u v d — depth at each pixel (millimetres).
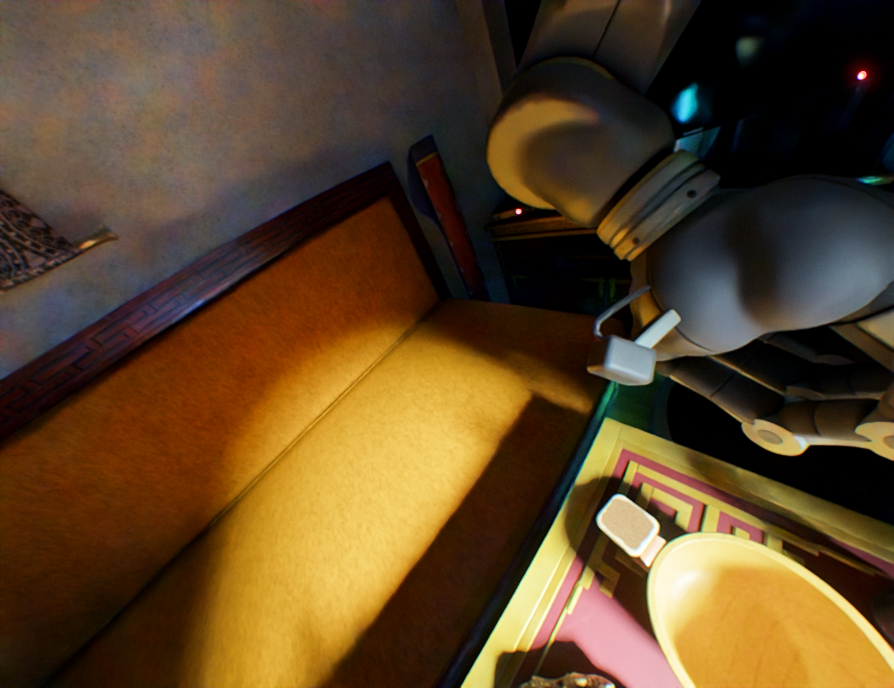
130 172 448
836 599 103
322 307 722
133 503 500
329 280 717
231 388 600
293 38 564
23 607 401
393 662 301
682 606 154
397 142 842
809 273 71
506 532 379
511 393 577
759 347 118
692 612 150
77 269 430
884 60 378
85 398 420
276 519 568
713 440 466
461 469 487
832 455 365
